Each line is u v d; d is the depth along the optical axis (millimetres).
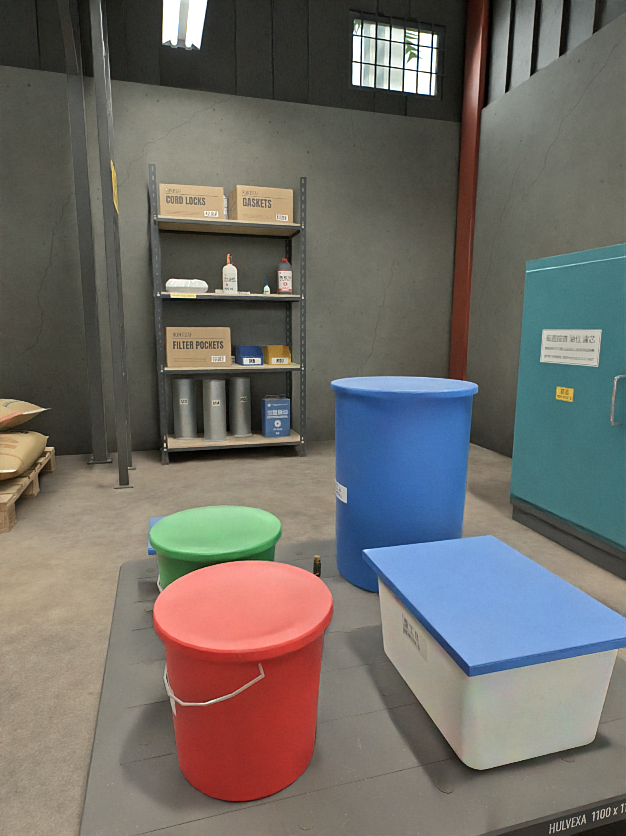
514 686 851
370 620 1329
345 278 3999
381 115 3872
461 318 4106
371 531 1438
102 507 2605
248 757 801
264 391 3972
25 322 3465
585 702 906
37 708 1235
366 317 4095
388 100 3908
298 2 3634
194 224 3365
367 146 3881
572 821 814
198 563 1081
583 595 1002
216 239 3701
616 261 1808
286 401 3672
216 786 818
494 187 3696
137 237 3562
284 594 904
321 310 3989
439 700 947
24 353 3493
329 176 3842
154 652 1196
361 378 1663
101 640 1501
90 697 1271
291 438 3661
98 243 3505
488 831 777
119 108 3411
